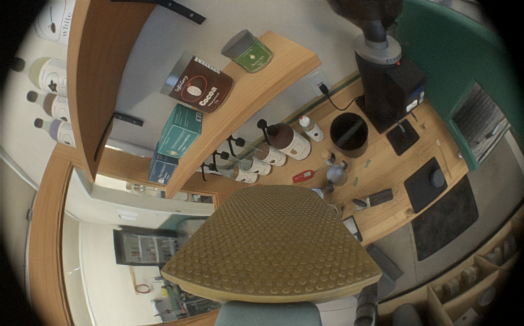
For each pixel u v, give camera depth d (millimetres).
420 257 528
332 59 383
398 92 203
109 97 192
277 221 96
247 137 676
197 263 51
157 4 100
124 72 208
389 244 838
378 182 442
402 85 178
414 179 328
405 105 210
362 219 453
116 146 394
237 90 260
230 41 195
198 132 310
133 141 441
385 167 431
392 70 190
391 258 766
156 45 202
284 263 54
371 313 313
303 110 607
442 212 490
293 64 182
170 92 210
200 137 315
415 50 152
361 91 520
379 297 544
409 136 360
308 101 564
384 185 422
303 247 65
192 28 208
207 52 291
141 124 390
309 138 686
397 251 749
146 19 118
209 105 269
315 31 281
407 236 727
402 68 169
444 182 216
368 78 284
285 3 192
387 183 414
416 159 333
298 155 626
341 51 349
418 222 677
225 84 257
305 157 663
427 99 242
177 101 397
